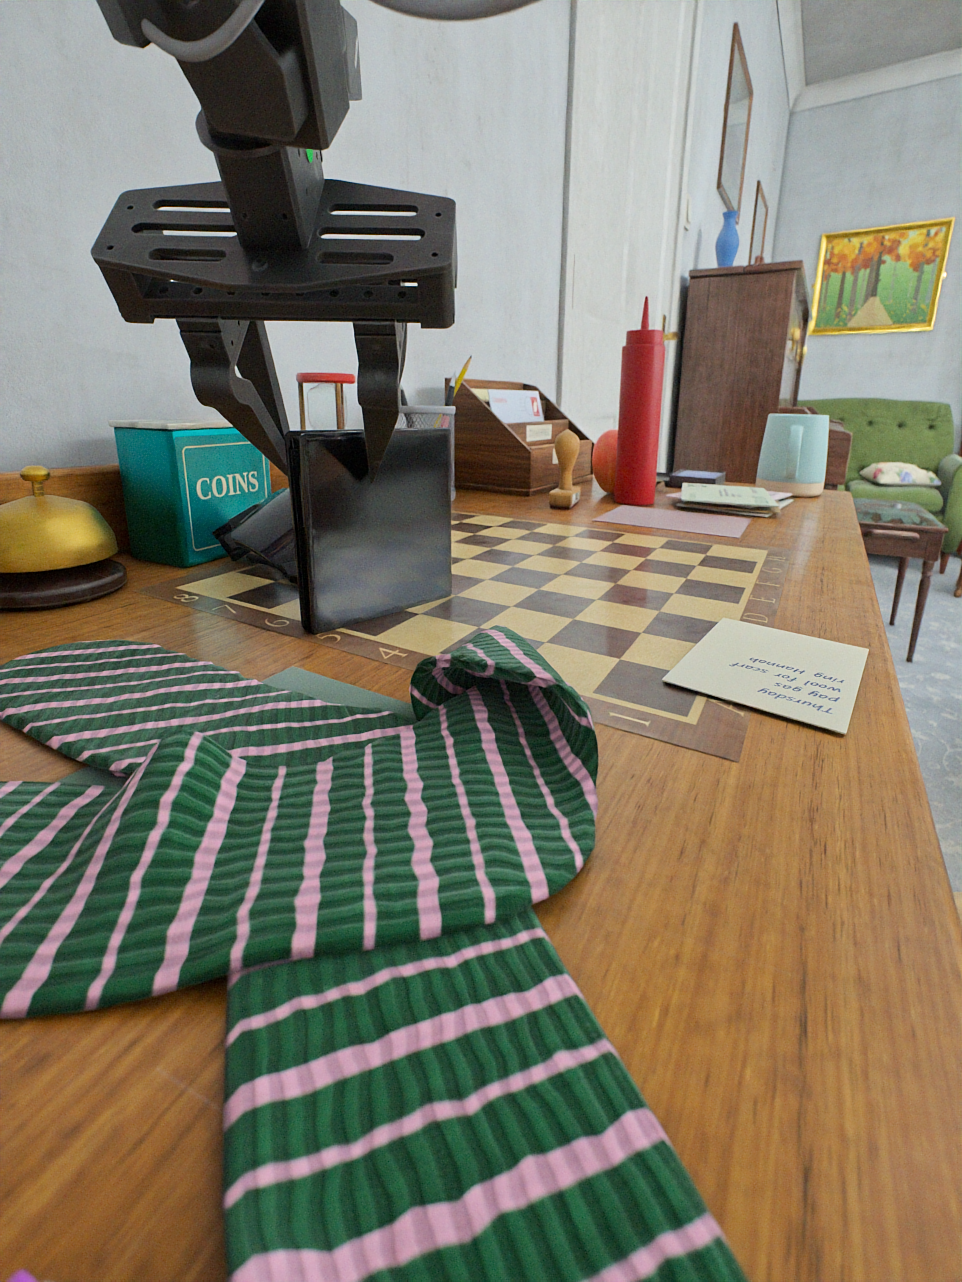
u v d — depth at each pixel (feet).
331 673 0.970
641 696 0.909
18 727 0.782
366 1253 0.301
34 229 1.463
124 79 1.595
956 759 6.028
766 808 0.663
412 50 2.547
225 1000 0.443
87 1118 0.372
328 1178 0.329
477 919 0.482
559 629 1.168
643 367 2.418
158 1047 0.411
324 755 0.714
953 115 12.929
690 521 2.233
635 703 0.888
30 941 0.466
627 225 5.304
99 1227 0.325
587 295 4.716
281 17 0.607
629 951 0.488
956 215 13.213
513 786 0.648
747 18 8.517
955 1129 0.374
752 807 0.664
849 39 12.118
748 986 0.460
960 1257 0.320
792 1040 0.422
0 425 1.450
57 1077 0.394
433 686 0.821
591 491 2.937
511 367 3.691
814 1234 0.325
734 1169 0.351
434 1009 0.420
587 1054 0.394
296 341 2.202
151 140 1.671
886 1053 0.415
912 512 8.109
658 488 2.958
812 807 0.666
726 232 7.407
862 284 14.232
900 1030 0.431
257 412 0.974
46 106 1.457
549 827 0.593
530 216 3.654
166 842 0.525
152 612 1.226
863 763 0.749
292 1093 0.369
